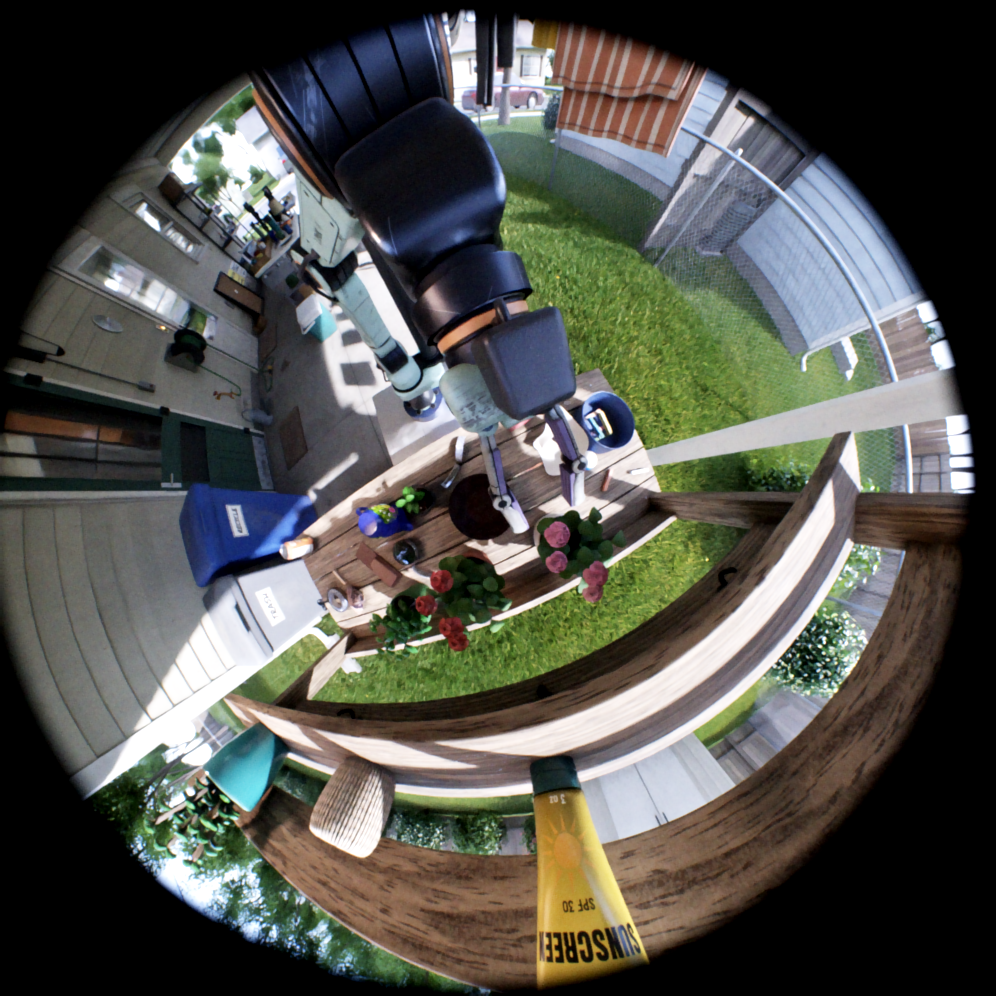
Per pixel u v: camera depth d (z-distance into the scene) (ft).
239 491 2.581
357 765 0.262
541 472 1.578
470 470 1.628
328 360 4.645
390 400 2.200
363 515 1.312
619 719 0.215
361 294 0.524
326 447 4.750
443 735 0.267
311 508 4.706
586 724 0.221
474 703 0.661
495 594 1.127
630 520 1.518
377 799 0.192
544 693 0.540
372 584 1.773
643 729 0.210
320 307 3.657
